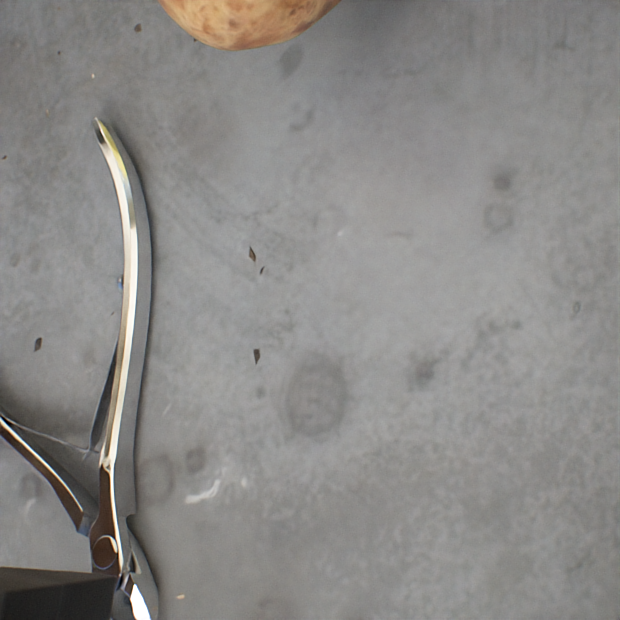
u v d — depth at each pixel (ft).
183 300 1.221
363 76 1.179
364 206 1.152
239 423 1.166
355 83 1.182
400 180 1.140
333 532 1.103
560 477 1.022
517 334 1.062
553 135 1.083
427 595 1.053
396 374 1.105
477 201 1.102
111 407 1.197
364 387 1.116
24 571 0.452
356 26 1.193
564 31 1.097
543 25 1.107
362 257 1.143
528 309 1.062
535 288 1.063
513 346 1.062
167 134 1.269
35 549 1.242
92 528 1.177
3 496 1.273
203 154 1.244
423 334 1.101
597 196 1.054
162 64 1.289
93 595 0.471
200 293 1.214
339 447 1.116
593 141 1.065
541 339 1.052
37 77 1.363
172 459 1.192
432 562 1.057
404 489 1.081
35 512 1.251
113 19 1.330
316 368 1.142
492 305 1.077
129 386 1.201
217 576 1.146
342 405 1.123
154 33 1.302
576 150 1.071
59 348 1.278
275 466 1.141
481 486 1.051
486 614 1.028
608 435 1.012
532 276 1.066
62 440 1.230
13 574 0.435
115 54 1.320
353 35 1.193
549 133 1.085
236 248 1.205
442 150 1.127
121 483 1.185
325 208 1.170
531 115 1.095
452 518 1.057
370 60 1.179
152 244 1.251
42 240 1.315
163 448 1.198
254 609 1.123
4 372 1.304
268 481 1.141
